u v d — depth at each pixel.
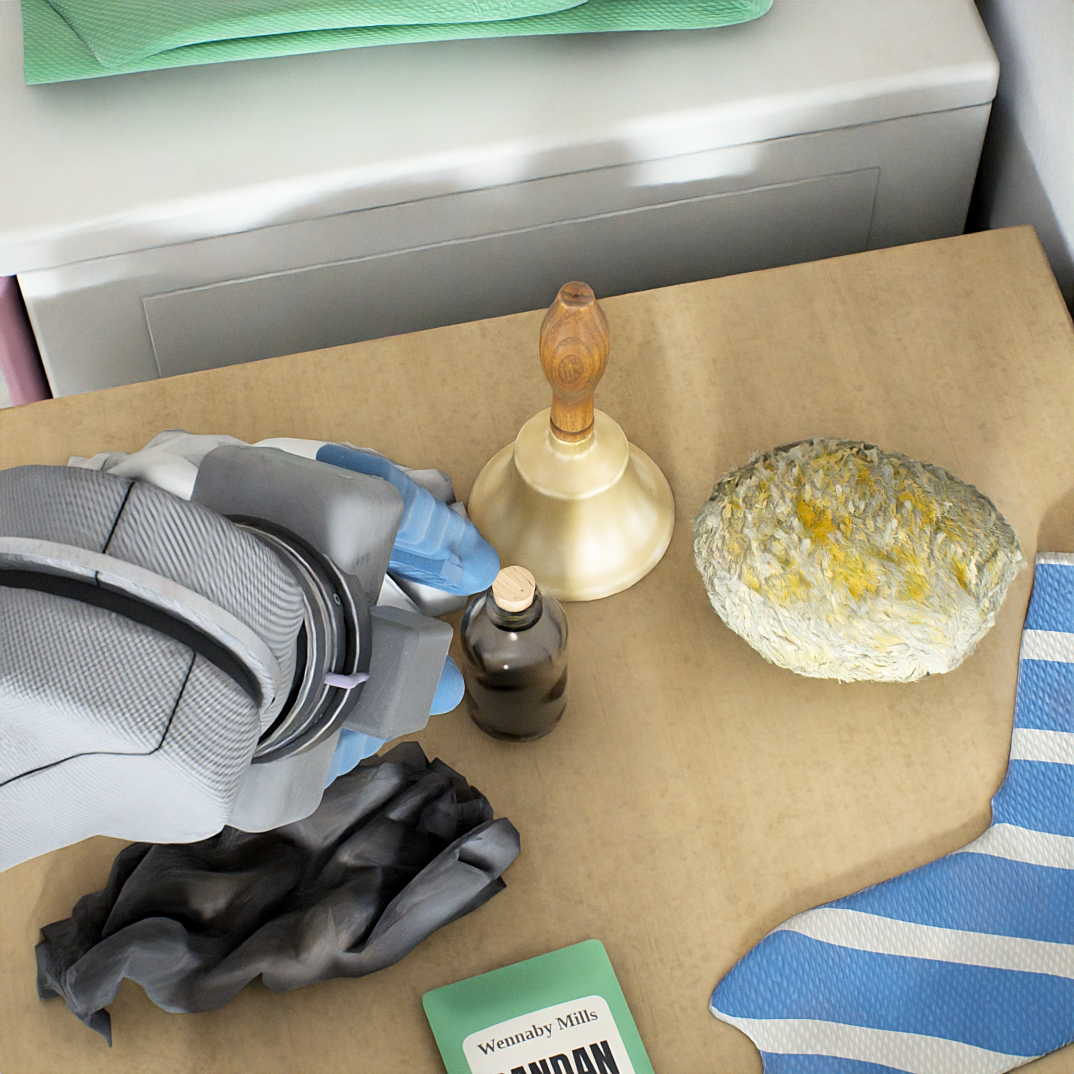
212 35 1.137
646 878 1.030
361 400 1.137
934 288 1.162
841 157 1.213
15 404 1.269
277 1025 1.002
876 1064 0.987
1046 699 1.060
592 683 1.071
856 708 1.064
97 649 0.589
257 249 1.183
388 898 0.994
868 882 1.027
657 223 1.226
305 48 1.153
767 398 1.135
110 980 0.954
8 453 1.127
